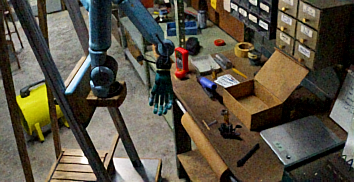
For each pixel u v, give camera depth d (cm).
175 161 255.7
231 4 188.8
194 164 219.4
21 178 246.2
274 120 150.9
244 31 209.7
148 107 314.3
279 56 160.0
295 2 137.0
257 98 165.8
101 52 150.1
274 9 156.0
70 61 399.5
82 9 552.0
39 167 255.6
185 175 241.0
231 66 192.2
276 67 158.5
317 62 136.4
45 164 258.2
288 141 135.7
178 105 207.8
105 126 294.5
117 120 208.5
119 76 363.3
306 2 135.8
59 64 395.1
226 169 149.9
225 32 242.3
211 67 190.9
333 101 147.1
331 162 106.5
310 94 166.7
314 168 110.6
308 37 135.3
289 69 152.9
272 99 154.8
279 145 134.1
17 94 345.8
